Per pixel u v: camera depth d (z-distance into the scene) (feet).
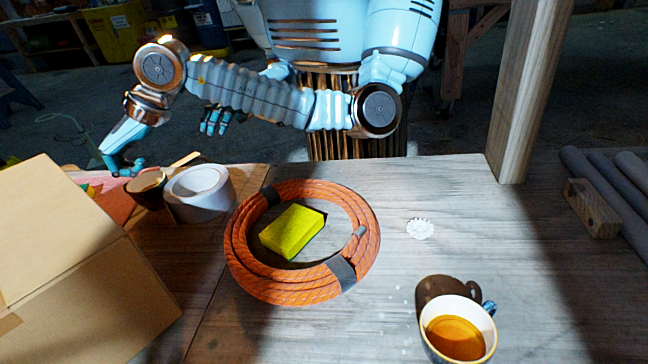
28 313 0.885
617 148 1.796
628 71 9.949
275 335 1.189
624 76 9.717
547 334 1.070
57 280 0.918
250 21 2.764
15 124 13.408
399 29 1.679
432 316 1.060
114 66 19.433
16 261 0.986
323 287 1.240
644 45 11.417
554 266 1.266
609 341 1.029
